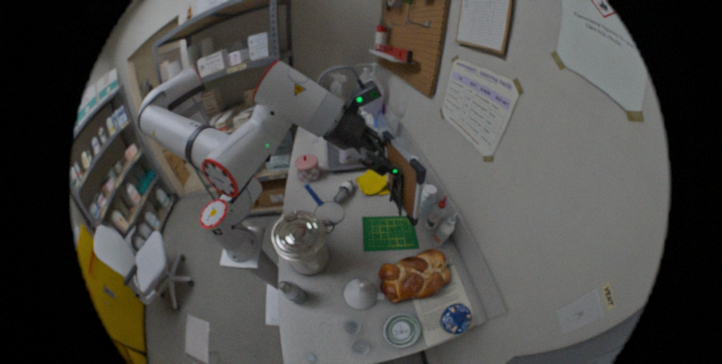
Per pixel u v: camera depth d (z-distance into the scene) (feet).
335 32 3.419
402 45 2.423
